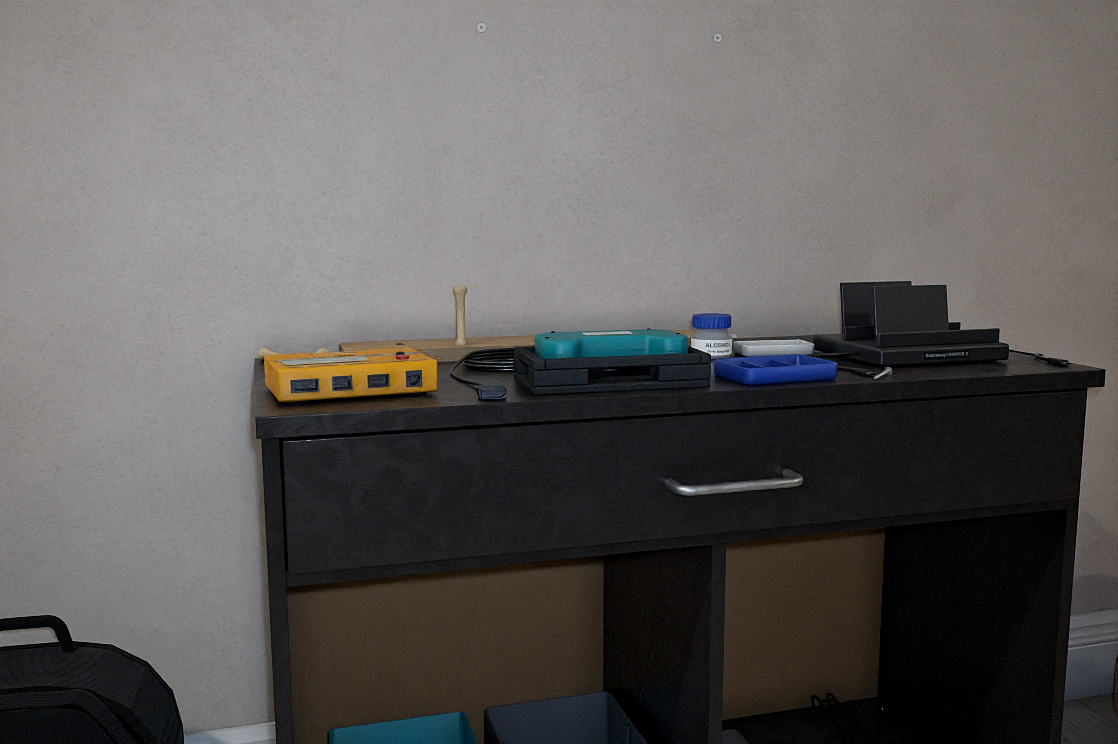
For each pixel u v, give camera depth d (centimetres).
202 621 130.9
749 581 148.6
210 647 131.7
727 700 150.5
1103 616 171.1
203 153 122.9
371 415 92.7
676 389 102.9
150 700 114.8
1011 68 151.7
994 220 154.7
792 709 153.8
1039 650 123.9
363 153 128.0
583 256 137.8
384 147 128.6
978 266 155.1
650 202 139.3
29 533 123.7
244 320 127.0
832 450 106.8
